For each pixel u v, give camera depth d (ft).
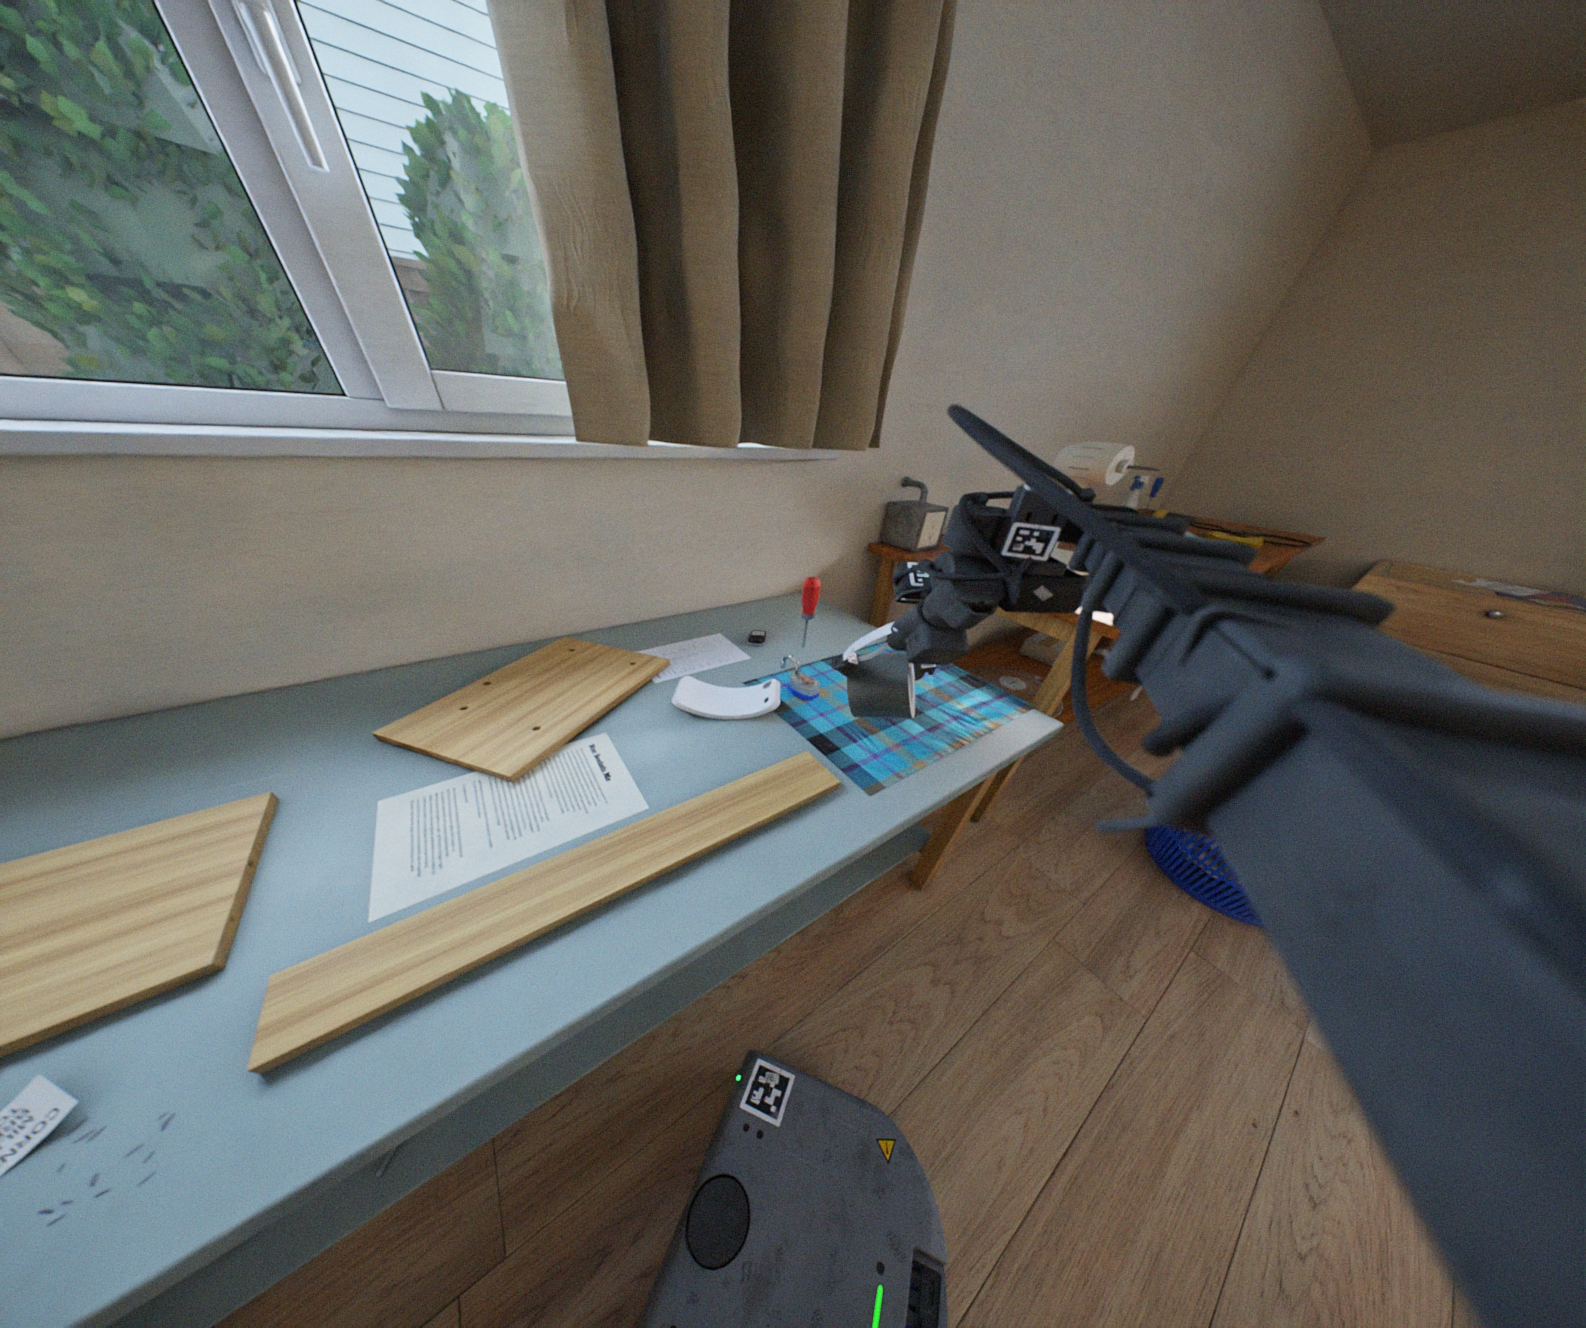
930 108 2.045
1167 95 3.118
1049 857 3.900
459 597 2.437
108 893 1.243
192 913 1.211
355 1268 1.873
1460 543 5.353
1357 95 4.244
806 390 2.243
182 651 1.953
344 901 1.305
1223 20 3.029
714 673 2.560
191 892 1.260
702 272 1.767
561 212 1.525
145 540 1.722
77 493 1.577
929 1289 1.748
